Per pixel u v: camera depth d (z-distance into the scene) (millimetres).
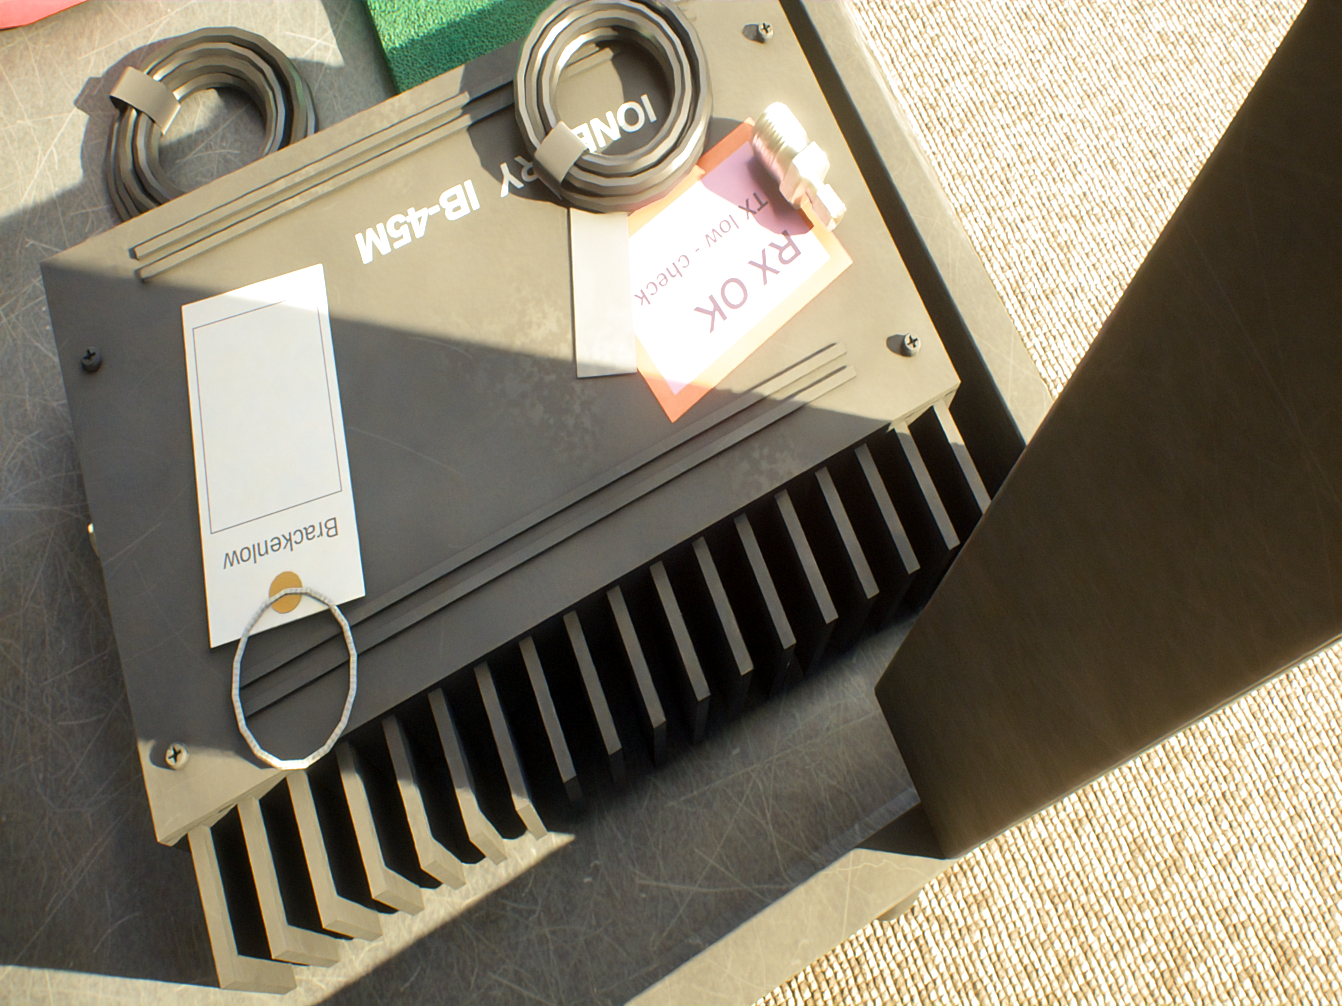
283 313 325
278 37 430
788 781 345
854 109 367
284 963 316
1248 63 665
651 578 313
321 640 294
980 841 262
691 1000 281
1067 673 189
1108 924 511
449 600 298
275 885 284
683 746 348
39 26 430
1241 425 127
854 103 367
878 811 342
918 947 506
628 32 352
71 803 339
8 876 333
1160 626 157
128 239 333
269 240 334
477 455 313
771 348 325
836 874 291
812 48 383
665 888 334
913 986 501
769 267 333
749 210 339
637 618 341
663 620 316
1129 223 628
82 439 313
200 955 327
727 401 319
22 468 373
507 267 332
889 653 358
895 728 297
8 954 326
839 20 378
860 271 333
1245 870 519
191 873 334
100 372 319
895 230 367
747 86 354
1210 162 119
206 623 297
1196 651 150
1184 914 513
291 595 297
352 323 325
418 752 317
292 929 287
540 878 335
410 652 295
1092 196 634
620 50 356
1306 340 114
